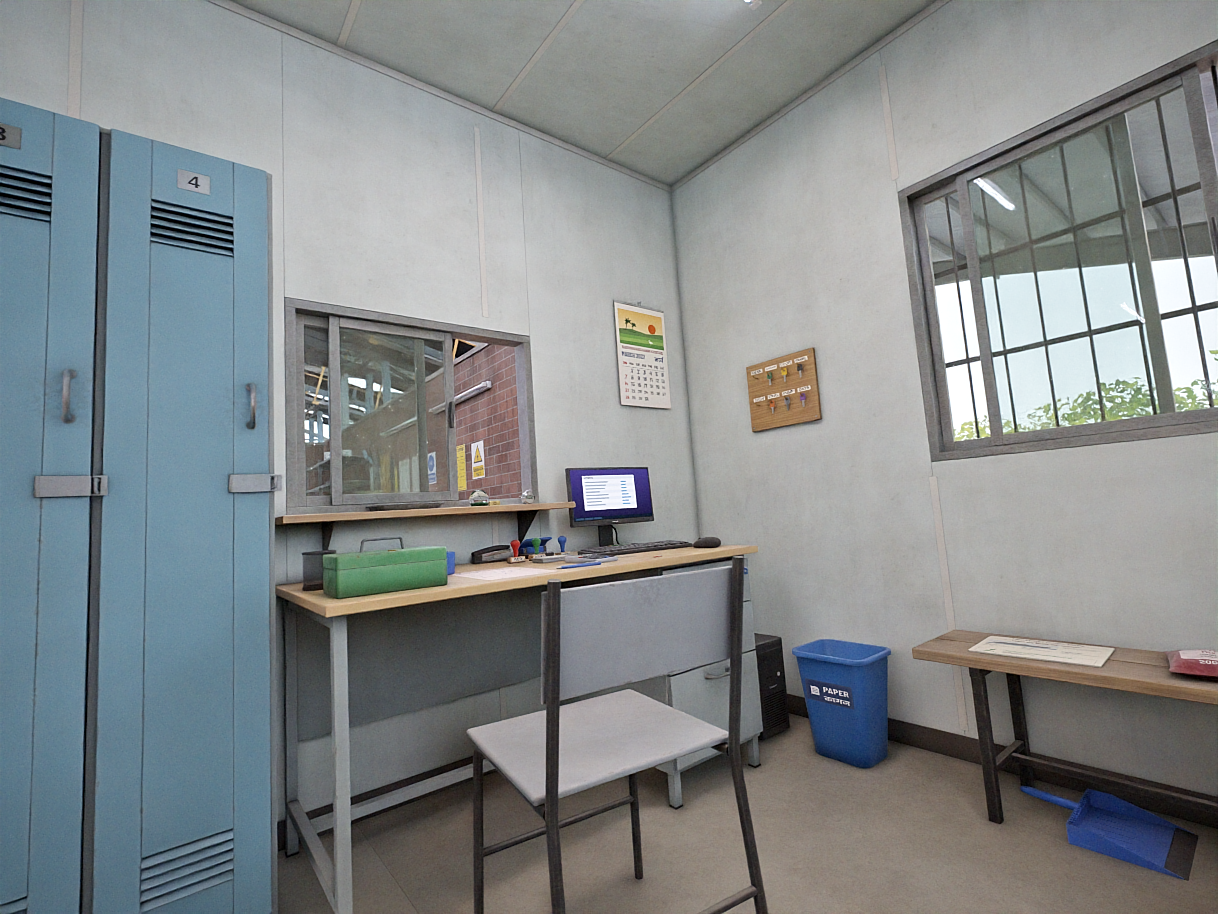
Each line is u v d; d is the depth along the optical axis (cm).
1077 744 166.1
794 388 239.5
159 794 114.2
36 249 112.7
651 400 272.8
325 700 169.7
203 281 129.3
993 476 183.6
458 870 147.5
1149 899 121.2
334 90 198.4
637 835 138.1
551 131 252.3
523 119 243.5
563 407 242.1
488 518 214.6
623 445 260.2
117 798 110.3
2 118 112.0
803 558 237.5
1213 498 145.1
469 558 208.1
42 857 103.3
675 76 225.0
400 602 123.1
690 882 136.6
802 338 239.0
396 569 131.2
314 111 193.3
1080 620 165.9
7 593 104.6
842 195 225.5
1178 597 149.9
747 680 193.2
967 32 190.9
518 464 444.3
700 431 283.7
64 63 154.2
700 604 104.7
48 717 105.9
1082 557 165.6
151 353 121.9
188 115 170.5
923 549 200.2
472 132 230.9
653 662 99.8
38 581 107.3
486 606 204.6
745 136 263.0
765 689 217.5
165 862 114.0
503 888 139.0
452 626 196.1
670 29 202.8
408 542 195.2
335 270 191.3
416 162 214.1
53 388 111.8
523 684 215.2
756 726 193.2
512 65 214.2
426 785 165.9
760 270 256.1
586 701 135.3
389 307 201.1
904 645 205.0
